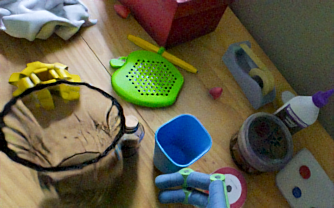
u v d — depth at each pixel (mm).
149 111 388
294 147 529
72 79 330
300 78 605
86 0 417
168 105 407
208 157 408
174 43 462
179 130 344
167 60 436
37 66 314
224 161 421
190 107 433
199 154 328
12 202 260
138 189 330
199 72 480
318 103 416
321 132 604
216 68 510
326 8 486
